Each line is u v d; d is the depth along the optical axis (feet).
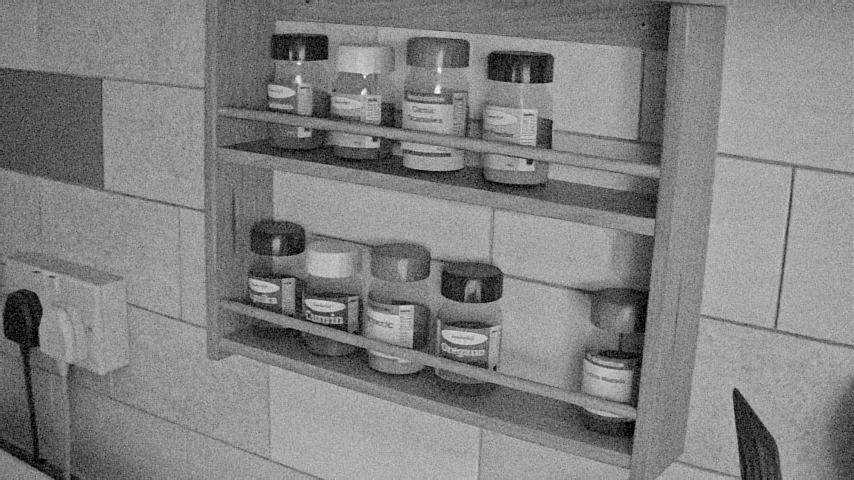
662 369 2.029
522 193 2.147
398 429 2.677
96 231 3.193
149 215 3.042
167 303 3.068
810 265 2.030
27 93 3.274
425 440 2.637
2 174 3.429
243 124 2.615
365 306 2.661
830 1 1.911
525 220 2.368
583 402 2.127
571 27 2.190
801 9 1.945
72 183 3.236
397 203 2.549
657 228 1.965
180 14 2.831
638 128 2.190
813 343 2.054
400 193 2.539
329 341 2.536
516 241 2.391
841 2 1.899
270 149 2.536
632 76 2.165
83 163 3.170
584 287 2.318
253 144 2.598
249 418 2.969
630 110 2.182
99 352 3.105
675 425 2.164
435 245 2.511
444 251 2.501
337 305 2.516
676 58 1.882
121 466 3.352
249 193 2.677
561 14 2.196
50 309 3.098
